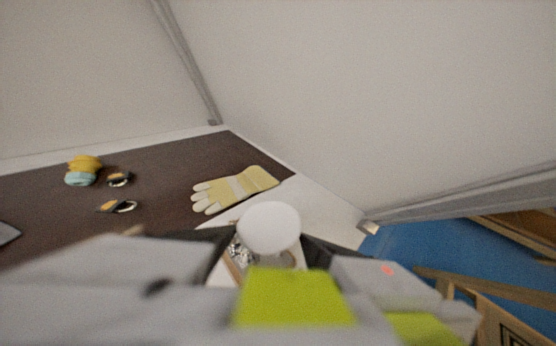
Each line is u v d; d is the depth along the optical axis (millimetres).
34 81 338
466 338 53
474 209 158
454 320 51
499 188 132
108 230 277
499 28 98
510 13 92
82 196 329
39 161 403
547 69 96
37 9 283
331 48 175
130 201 318
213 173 433
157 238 53
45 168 384
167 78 482
